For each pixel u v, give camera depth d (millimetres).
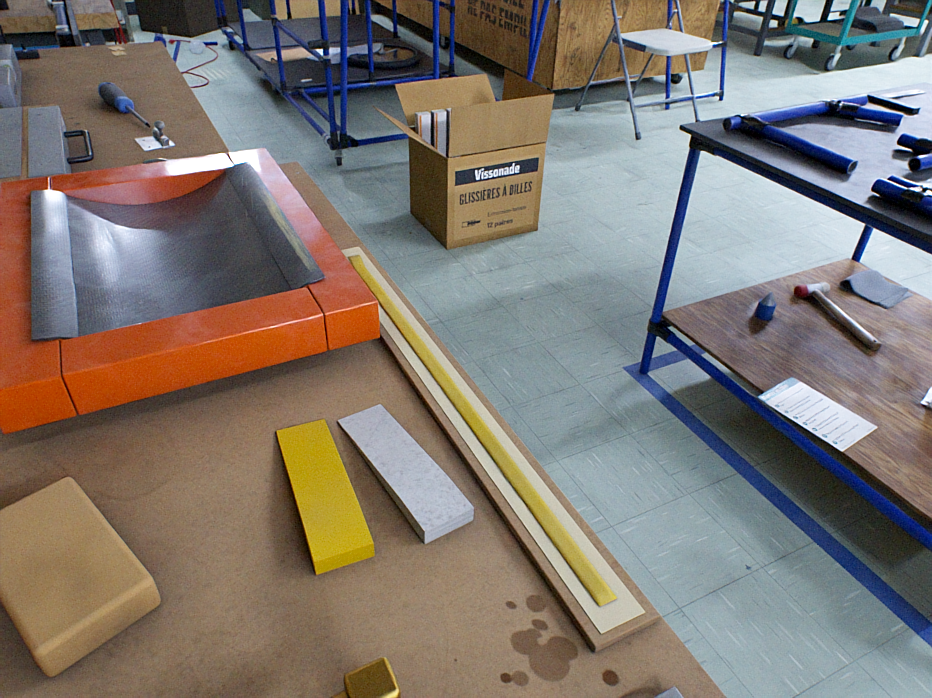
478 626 377
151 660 358
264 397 528
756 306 1960
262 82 4345
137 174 731
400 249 2607
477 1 4444
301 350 534
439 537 425
